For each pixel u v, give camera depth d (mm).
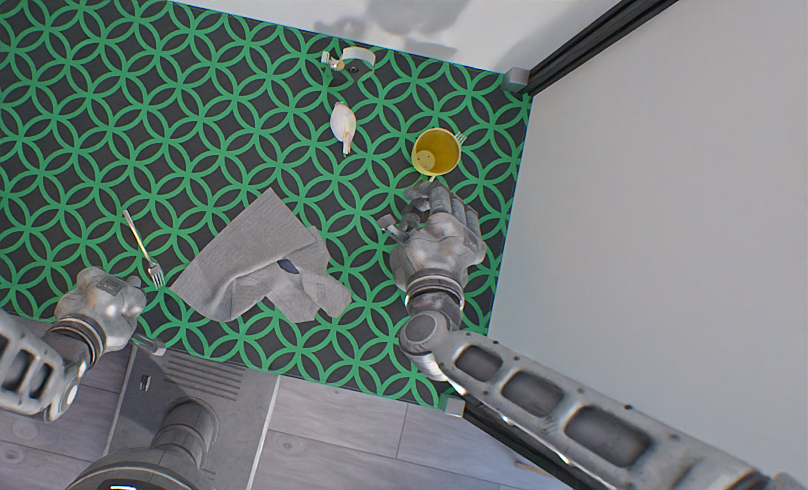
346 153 897
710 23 565
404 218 798
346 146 893
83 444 1678
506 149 925
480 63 912
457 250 604
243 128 924
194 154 921
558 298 722
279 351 906
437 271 598
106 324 607
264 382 1409
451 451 1683
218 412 1405
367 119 926
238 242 912
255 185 919
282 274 897
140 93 926
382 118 926
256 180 920
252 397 1407
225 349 906
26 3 932
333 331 908
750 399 434
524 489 1679
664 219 565
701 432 471
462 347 484
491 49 860
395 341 908
